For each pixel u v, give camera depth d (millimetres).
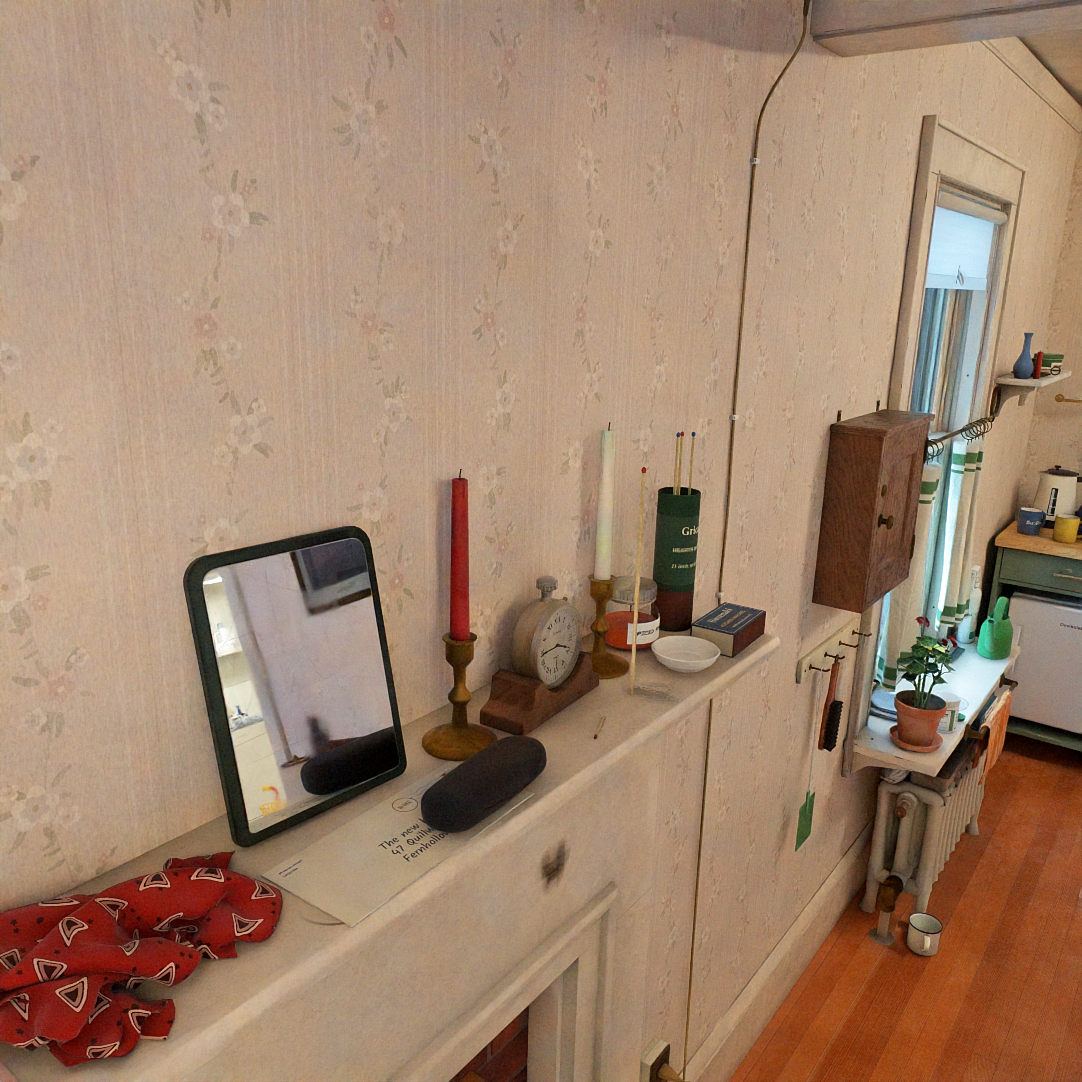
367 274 874
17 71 607
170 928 681
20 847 704
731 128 1382
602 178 1145
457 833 831
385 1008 938
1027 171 2990
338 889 750
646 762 1315
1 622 662
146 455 728
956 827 2811
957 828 2862
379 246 879
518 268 1048
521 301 1063
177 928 693
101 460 700
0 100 602
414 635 1020
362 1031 915
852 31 1509
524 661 1030
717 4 1287
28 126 618
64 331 661
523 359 1085
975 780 2989
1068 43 2585
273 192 776
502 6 952
